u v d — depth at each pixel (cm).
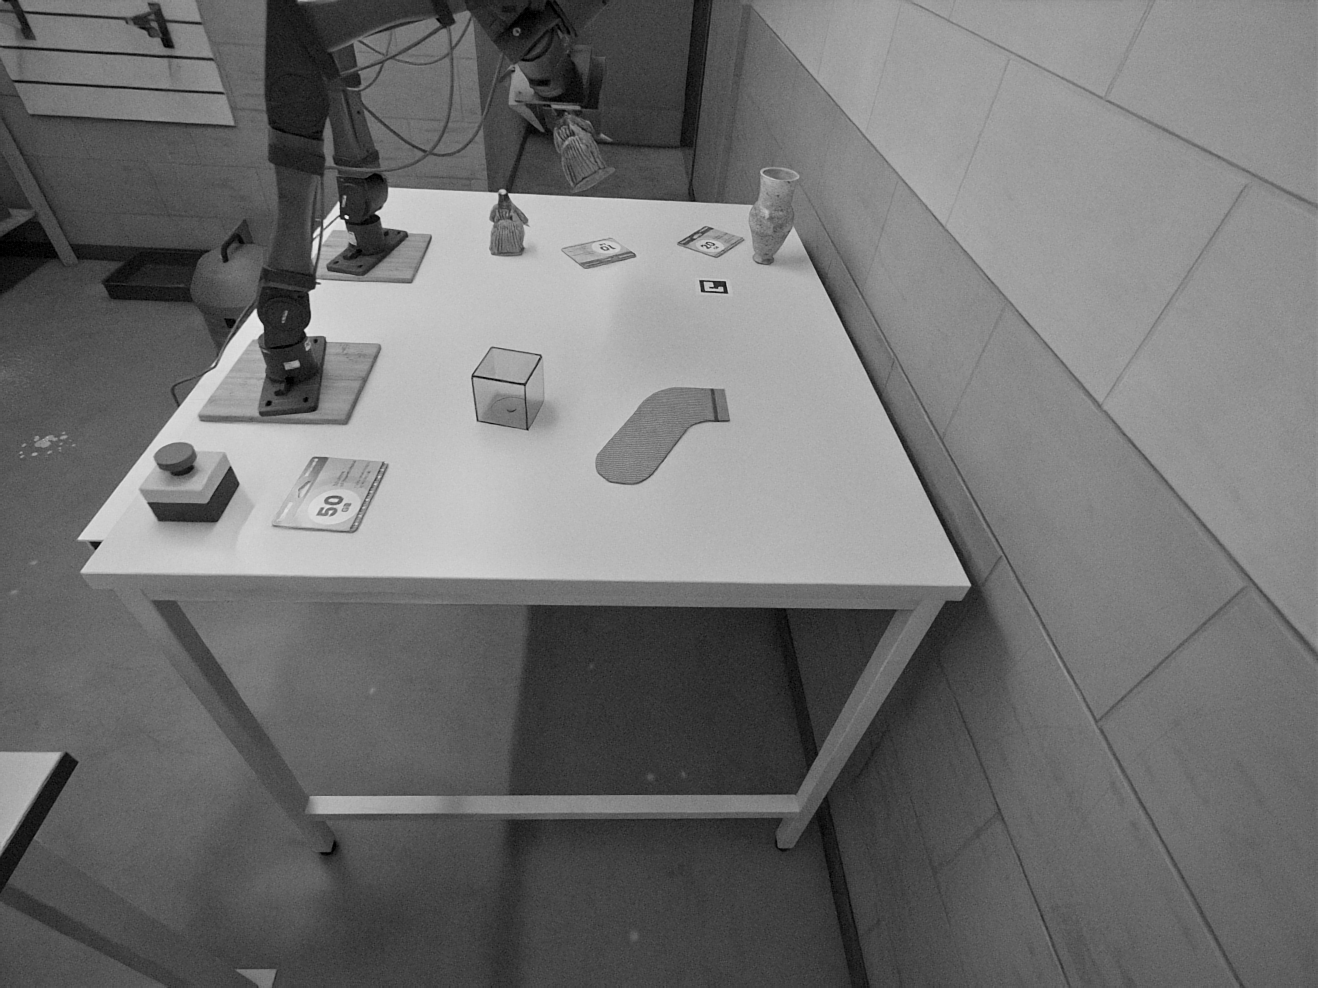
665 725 160.3
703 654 175.3
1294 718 48.3
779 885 136.6
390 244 129.9
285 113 74.3
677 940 128.6
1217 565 54.6
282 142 76.5
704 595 78.1
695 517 83.7
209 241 306.8
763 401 102.6
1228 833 53.0
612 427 95.8
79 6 244.3
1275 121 51.0
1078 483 70.8
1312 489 47.5
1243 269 53.2
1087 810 68.1
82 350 258.6
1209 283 56.1
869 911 119.9
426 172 287.6
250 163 284.0
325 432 91.5
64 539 191.0
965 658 91.3
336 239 132.5
